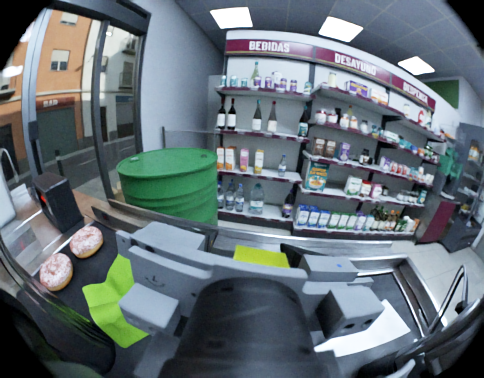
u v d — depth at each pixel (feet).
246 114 4.879
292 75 4.104
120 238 0.276
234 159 5.096
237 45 3.752
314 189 4.580
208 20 5.277
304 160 5.238
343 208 5.757
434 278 2.396
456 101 2.580
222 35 7.140
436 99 2.940
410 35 2.231
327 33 5.328
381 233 4.494
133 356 0.278
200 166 2.196
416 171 3.604
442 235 3.784
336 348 0.364
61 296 0.318
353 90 3.179
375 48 4.834
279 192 5.886
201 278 0.206
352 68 3.467
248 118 4.927
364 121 3.494
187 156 2.814
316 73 3.930
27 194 0.968
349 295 0.186
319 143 3.989
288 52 3.663
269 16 4.873
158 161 2.439
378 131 3.524
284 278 0.201
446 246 3.358
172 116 6.490
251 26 6.006
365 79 3.616
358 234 4.644
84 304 0.374
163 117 5.848
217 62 9.837
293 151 5.171
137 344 0.337
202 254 0.262
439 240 4.058
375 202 4.314
